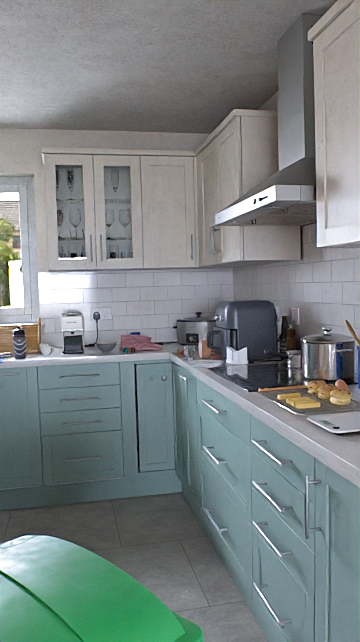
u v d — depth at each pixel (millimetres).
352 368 2127
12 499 3151
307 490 1340
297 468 1490
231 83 2852
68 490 3219
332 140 1730
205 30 2236
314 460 1384
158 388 3255
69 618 786
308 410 1668
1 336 3289
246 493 1944
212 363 2724
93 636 758
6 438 3081
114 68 2609
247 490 1931
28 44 2311
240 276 3752
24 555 971
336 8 1613
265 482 1732
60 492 3209
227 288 3916
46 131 3583
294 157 2225
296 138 2197
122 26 2179
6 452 3086
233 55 2495
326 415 1527
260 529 1693
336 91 1688
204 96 3044
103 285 3724
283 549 1612
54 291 3655
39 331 3368
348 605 1244
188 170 3453
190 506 3139
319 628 1383
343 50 1631
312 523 1407
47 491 3192
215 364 2610
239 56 2508
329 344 2085
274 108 3043
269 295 3231
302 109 2129
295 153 2214
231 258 2822
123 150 3342
